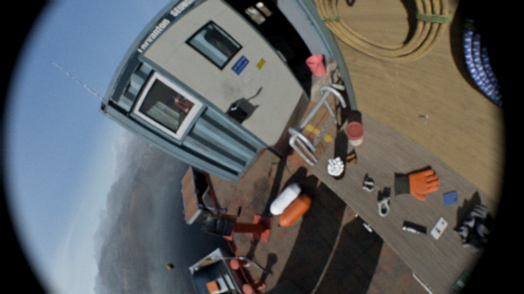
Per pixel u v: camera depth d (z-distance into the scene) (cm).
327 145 152.1
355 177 52.6
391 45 16.1
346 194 52.4
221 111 123.3
